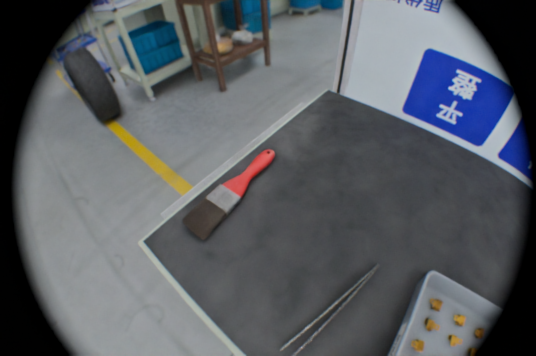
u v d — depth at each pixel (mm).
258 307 211
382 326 194
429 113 398
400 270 224
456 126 377
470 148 382
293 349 188
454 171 298
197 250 248
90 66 1400
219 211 265
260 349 189
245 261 239
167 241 256
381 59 395
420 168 304
